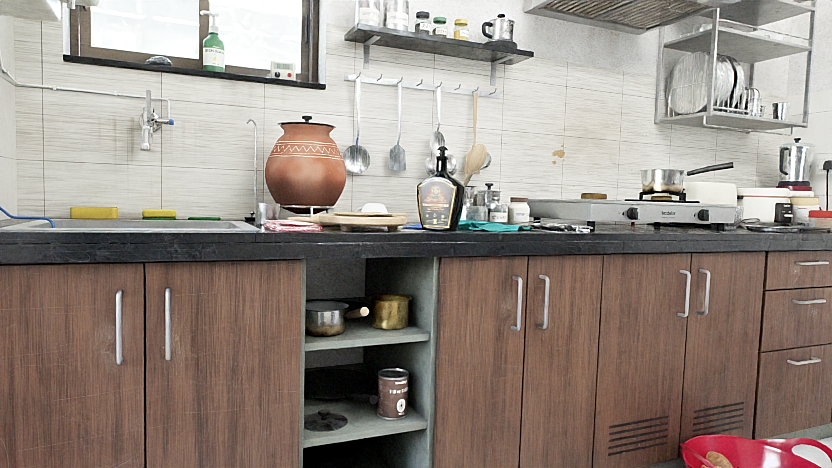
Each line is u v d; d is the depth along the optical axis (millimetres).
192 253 1147
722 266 1839
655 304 1727
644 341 1720
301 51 1928
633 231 1762
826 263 2010
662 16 2130
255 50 1874
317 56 1916
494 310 1486
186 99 1660
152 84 1620
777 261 1953
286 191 1567
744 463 1821
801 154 2529
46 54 1511
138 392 1146
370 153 1908
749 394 1945
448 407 1451
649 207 1825
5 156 1405
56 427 1090
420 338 1434
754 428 1977
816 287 2073
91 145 1570
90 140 1568
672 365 1778
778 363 1998
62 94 1532
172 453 1182
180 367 1175
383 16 1808
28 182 1516
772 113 2741
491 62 2070
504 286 1494
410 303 1565
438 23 1925
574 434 1633
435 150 1979
